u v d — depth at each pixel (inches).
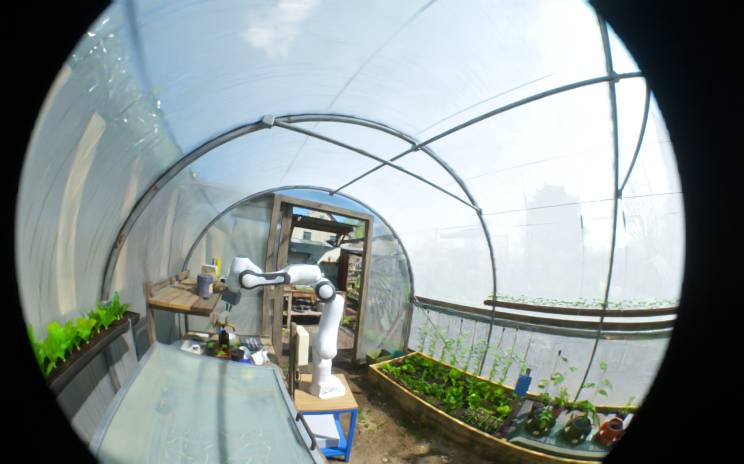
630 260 166.98
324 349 35.79
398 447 36.83
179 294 27.44
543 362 41.79
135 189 26.64
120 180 10.83
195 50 7.43
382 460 31.81
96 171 6.69
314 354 39.93
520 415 31.60
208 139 21.25
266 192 71.33
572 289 37.58
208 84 12.17
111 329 10.44
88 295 8.85
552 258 455.89
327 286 37.97
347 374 82.90
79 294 6.97
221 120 19.36
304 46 13.83
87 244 8.28
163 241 30.84
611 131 10.35
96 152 5.66
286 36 11.52
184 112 13.07
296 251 159.83
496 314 65.57
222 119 19.31
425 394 57.64
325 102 27.46
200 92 12.39
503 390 47.07
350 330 148.67
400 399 59.03
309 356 97.59
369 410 56.15
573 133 19.06
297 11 8.82
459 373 68.75
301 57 15.45
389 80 23.78
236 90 15.84
